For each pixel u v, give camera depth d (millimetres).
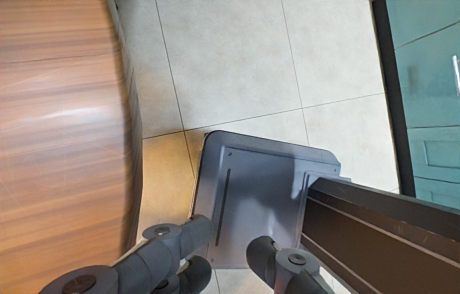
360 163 1079
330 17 1023
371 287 403
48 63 85
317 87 999
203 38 838
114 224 92
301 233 646
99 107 90
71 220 87
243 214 612
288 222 656
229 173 598
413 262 343
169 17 800
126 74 99
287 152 674
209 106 846
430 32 853
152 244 71
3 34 80
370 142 1100
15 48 82
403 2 924
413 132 1008
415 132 999
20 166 82
